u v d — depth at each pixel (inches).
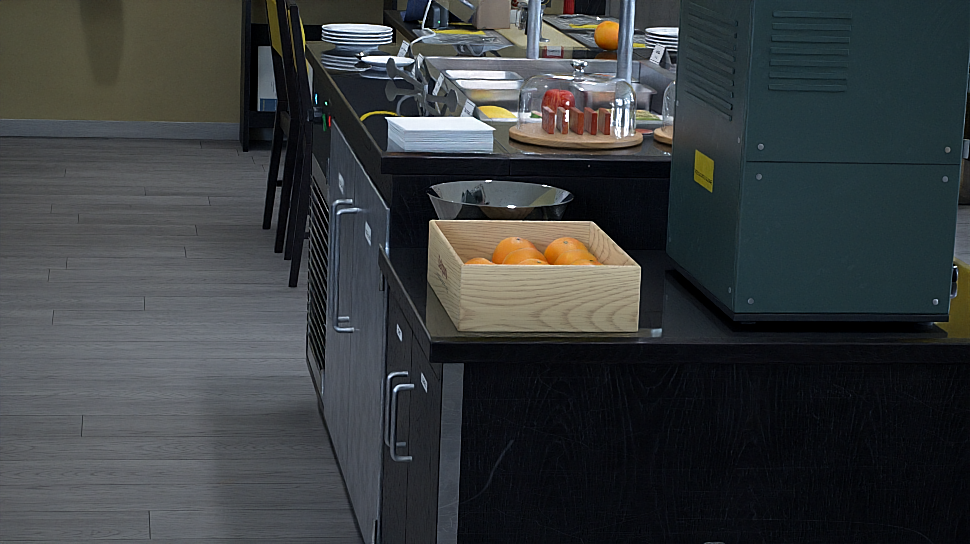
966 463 141.42
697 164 148.61
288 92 298.39
